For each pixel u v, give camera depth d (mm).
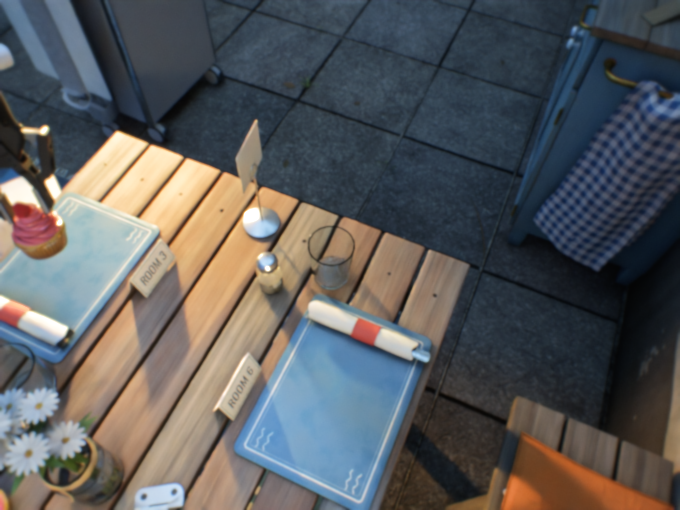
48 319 873
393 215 1959
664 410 1260
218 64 2373
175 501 757
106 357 869
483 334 1719
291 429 811
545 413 1134
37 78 2299
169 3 1855
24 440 556
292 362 867
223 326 913
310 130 2174
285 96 2286
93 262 956
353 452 796
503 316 1755
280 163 2077
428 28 2548
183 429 812
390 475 785
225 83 2309
